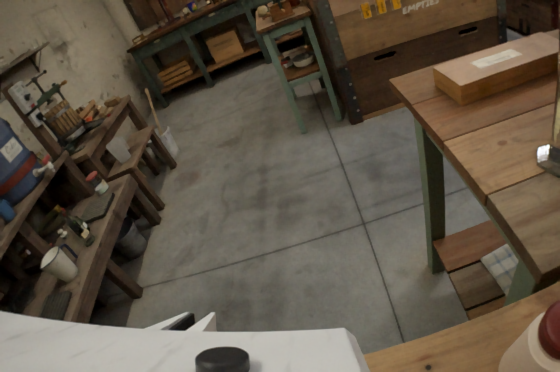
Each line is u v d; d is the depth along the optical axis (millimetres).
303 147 2157
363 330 1138
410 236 1361
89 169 1961
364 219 1529
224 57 3732
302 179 1917
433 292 1138
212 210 2013
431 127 594
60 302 1210
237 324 1350
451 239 1028
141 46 3415
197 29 3366
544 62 559
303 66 2085
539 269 327
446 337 270
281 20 1785
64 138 1994
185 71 4116
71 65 2700
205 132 2904
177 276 1695
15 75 1991
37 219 1921
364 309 1199
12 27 2006
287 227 1677
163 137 2600
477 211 1310
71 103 2591
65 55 2637
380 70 1918
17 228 1288
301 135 2276
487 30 1759
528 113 519
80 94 2747
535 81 575
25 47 2133
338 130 2157
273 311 1339
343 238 1493
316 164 1974
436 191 918
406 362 269
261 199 1919
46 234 1746
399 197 1545
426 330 1044
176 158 2739
